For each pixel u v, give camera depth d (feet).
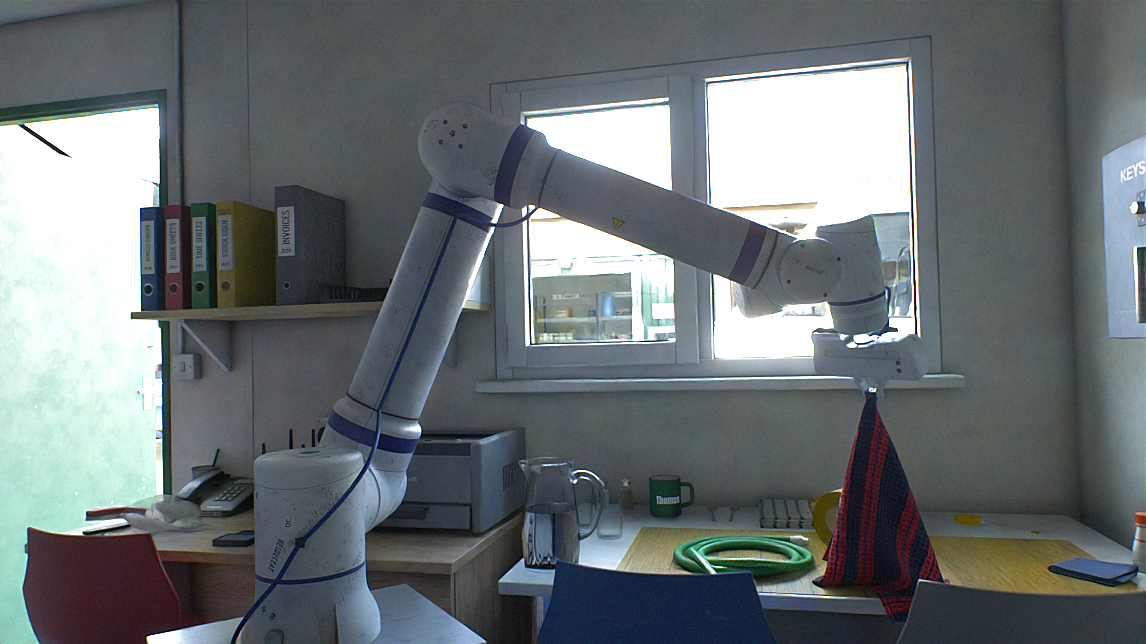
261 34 7.670
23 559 9.246
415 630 3.784
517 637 6.397
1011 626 3.524
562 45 6.938
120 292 10.983
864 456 4.347
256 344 7.636
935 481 6.161
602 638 4.070
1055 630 3.481
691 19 6.669
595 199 3.642
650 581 3.920
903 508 4.138
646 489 6.705
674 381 6.360
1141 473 4.954
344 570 3.568
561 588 4.157
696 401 6.614
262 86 7.660
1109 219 4.698
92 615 5.141
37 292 9.552
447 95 7.193
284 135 7.594
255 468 3.566
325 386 7.450
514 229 6.955
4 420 9.036
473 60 7.137
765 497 6.468
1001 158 6.080
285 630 3.411
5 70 8.419
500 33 7.078
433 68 7.230
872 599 4.105
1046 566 4.599
